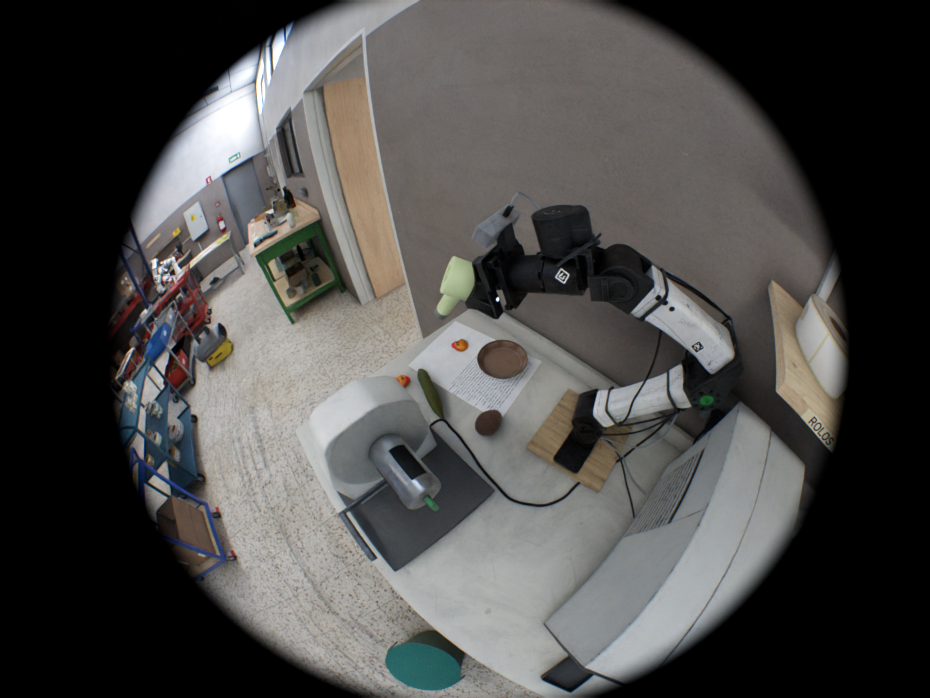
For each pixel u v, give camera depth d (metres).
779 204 0.175
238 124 2.645
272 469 1.430
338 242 2.053
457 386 0.789
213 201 3.322
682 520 0.272
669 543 0.253
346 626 0.764
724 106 0.151
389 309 2.478
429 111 0.594
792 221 0.165
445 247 0.948
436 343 0.907
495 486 0.590
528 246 0.670
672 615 0.136
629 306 0.320
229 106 2.102
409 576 0.444
